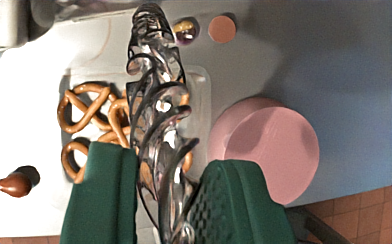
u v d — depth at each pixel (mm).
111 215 63
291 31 425
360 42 447
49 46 373
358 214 1556
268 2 415
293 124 381
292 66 431
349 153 464
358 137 464
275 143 380
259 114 371
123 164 75
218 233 78
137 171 76
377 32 451
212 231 83
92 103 377
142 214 419
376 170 479
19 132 378
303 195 458
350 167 468
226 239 73
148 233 1216
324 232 942
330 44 438
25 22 331
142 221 420
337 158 461
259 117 372
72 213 62
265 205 75
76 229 59
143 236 1213
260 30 417
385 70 461
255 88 425
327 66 441
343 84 449
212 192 88
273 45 423
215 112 420
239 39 414
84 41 380
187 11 398
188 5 397
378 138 472
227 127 391
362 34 446
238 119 389
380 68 458
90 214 62
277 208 76
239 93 422
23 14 323
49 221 397
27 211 390
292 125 381
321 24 432
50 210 396
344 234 1555
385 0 448
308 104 442
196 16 401
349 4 437
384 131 473
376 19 448
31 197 390
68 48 377
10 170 381
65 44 376
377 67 457
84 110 376
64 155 379
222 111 421
